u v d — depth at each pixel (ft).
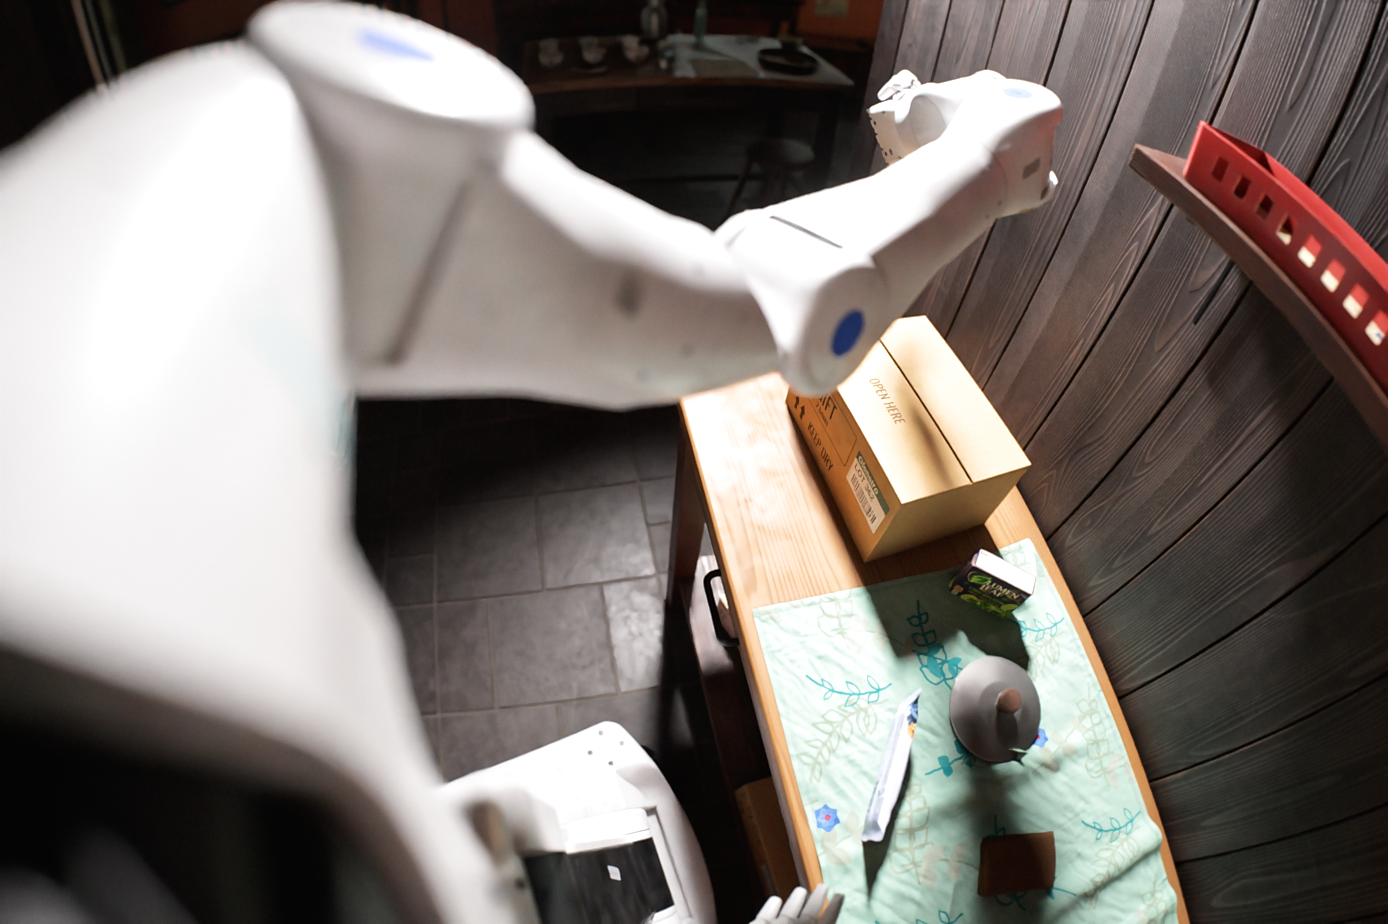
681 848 2.797
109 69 7.297
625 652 4.593
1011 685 1.885
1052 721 1.824
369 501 5.317
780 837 2.828
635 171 9.675
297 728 0.180
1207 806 1.300
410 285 0.530
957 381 2.333
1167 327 1.586
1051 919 1.312
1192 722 1.464
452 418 6.026
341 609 0.265
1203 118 1.209
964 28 2.244
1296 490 1.104
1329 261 0.679
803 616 2.122
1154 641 1.706
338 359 0.534
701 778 3.979
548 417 6.096
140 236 0.168
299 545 0.214
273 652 0.169
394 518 5.222
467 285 0.552
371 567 4.881
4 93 1.515
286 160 0.308
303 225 0.311
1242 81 1.009
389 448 5.733
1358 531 0.870
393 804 0.271
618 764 2.941
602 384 0.791
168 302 0.171
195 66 0.281
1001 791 1.654
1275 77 0.886
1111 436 1.933
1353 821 0.668
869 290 1.038
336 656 0.239
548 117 6.427
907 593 2.189
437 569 4.933
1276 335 1.138
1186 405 1.546
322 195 0.352
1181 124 1.305
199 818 0.165
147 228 0.172
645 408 6.236
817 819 1.648
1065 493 2.230
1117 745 1.731
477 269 0.545
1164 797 1.526
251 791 0.207
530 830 0.898
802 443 2.646
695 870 2.716
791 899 1.252
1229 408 1.359
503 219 0.526
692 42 7.452
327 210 0.359
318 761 0.221
